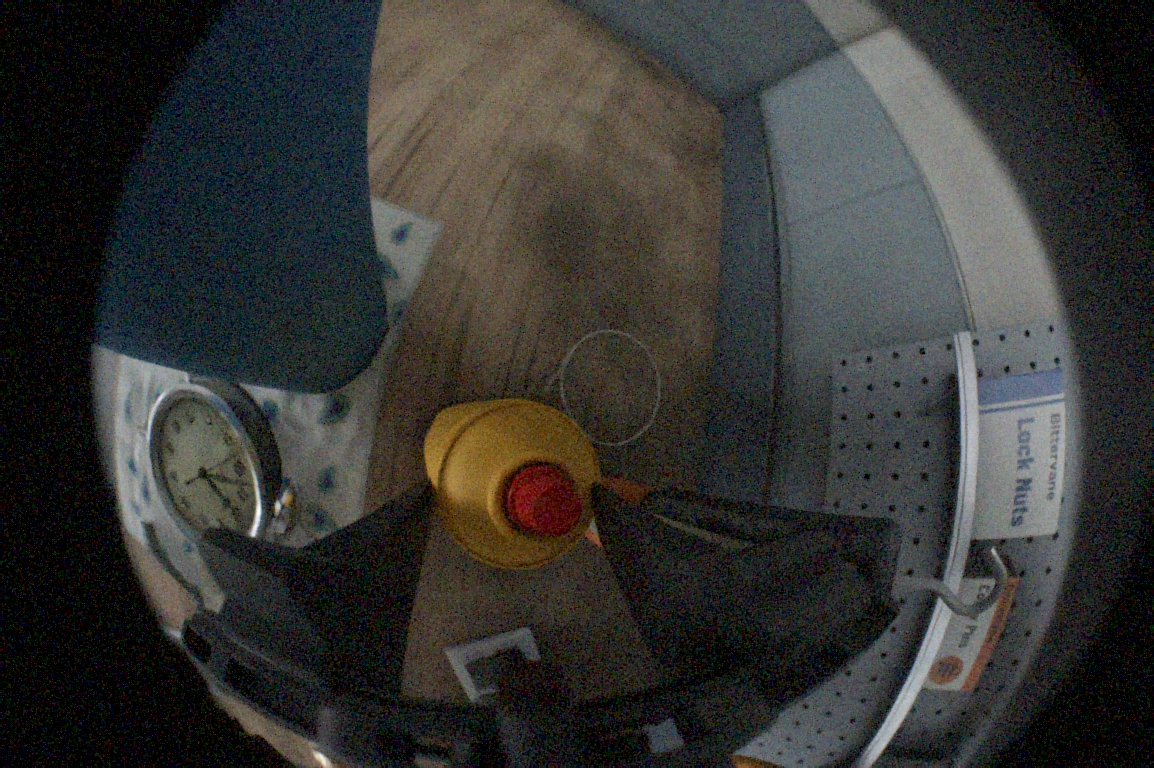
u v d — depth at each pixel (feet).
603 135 1.171
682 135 1.506
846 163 1.074
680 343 1.258
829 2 0.857
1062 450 0.199
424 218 0.742
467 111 0.826
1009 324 0.501
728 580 0.174
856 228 1.003
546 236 0.972
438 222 0.766
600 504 0.353
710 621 0.181
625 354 1.096
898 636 0.447
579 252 1.038
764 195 1.356
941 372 0.616
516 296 0.894
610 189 1.153
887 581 0.212
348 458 0.566
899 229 0.853
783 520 0.332
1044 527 0.189
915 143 0.795
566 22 1.138
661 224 1.290
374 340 0.558
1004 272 0.520
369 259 0.328
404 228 0.706
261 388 0.436
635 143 1.276
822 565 0.183
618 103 1.256
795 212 1.264
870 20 0.844
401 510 0.233
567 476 0.338
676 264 1.307
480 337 0.819
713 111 1.792
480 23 0.843
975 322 0.599
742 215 1.445
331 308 0.277
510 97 0.927
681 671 0.198
